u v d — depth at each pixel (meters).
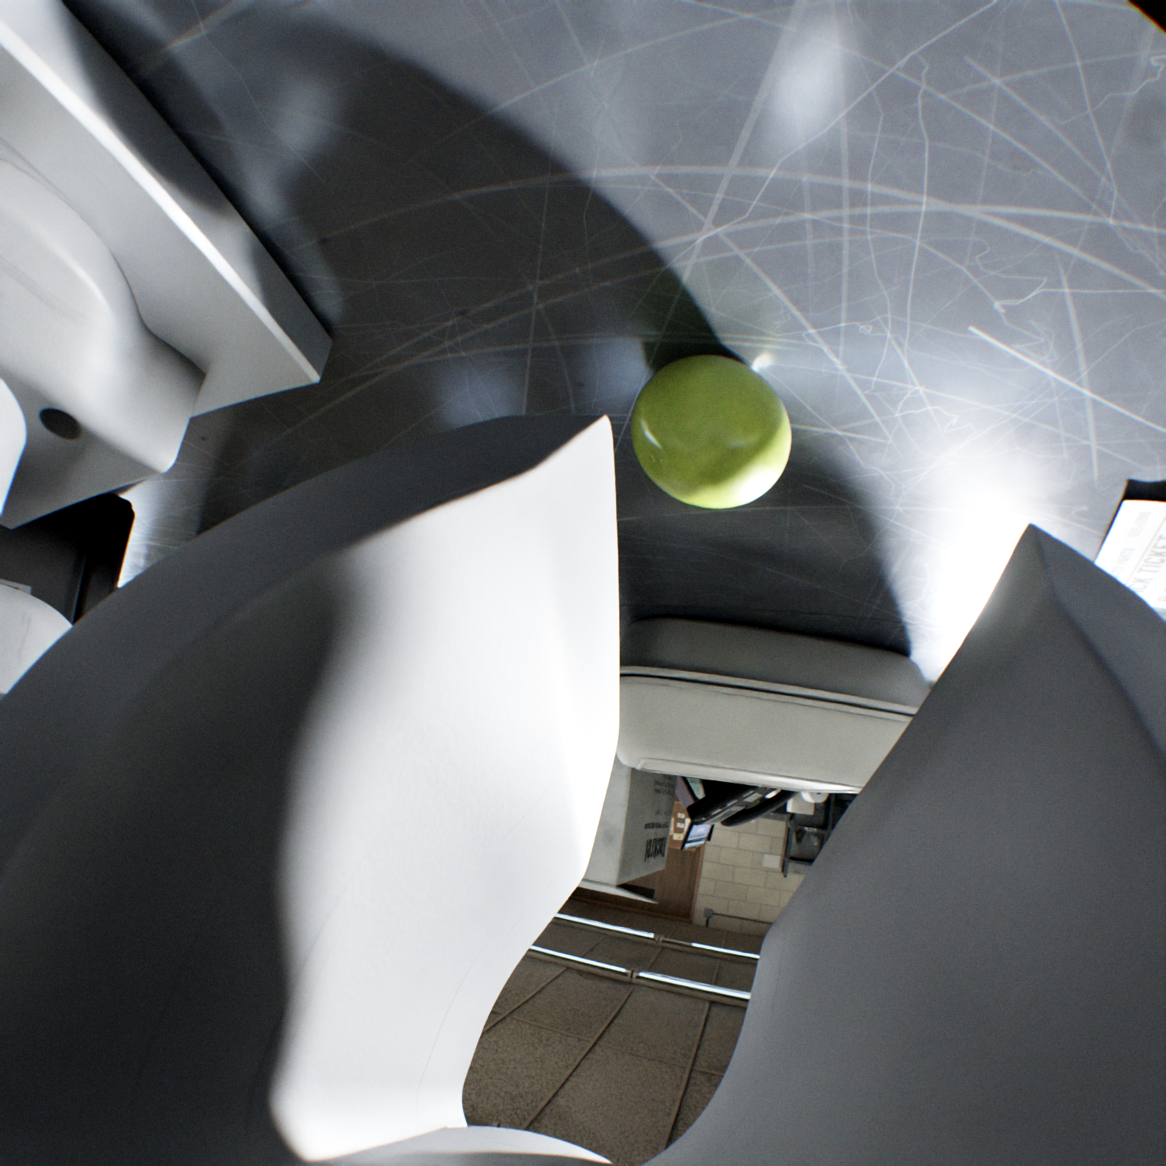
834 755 0.254
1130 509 0.069
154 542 0.227
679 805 6.253
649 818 0.625
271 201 0.054
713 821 0.770
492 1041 2.853
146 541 0.225
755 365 0.090
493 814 0.051
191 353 0.081
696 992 3.761
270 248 0.066
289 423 0.134
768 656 0.259
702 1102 2.310
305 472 0.166
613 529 0.057
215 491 0.177
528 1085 2.417
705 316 0.079
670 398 0.086
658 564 0.219
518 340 0.097
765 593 0.225
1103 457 0.062
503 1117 2.122
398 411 0.129
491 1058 2.655
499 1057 2.675
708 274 0.068
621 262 0.069
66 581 0.153
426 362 0.107
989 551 0.126
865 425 0.097
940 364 0.067
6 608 0.063
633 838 0.582
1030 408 0.064
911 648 0.241
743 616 0.262
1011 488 0.092
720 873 6.004
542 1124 2.092
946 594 0.168
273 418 0.131
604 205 0.056
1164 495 0.057
